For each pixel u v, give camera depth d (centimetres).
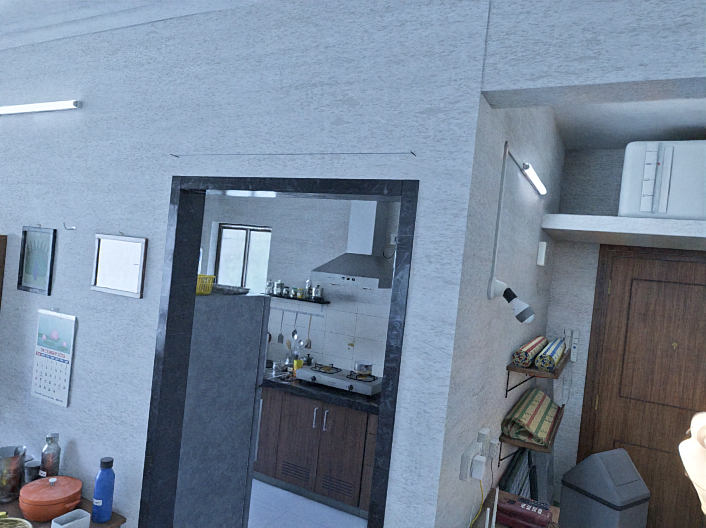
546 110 253.4
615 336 336.7
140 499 190.1
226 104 178.6
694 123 274.5
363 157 152.6
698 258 316.4
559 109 274.5
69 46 221.7
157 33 196.2
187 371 198.9
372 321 417.7
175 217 187.0
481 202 150.4
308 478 374.4
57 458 208.1
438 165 141.6
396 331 144.7
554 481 350.0
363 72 153.7
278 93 168.2
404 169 146.3
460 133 139.0
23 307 230.5
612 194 339.9
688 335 318.0
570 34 127.1
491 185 160.1
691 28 115.2
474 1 138.5
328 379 381.5
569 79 126.9
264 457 393.6
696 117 265.0
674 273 322.6
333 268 388.9
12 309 234.4
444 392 138.4
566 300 350.7
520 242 221.4
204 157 182.5
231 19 178.9
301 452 378.1
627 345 333.3
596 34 124.4
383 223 408.6
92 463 204.6
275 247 466.9
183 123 187.9
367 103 152.7
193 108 185.9
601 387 339.5
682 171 255.2
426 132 143.6
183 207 188.8
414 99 145.7
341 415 363.7
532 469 279.1
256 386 264.0
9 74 242.7
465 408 158.0
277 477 387.3
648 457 325.5
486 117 145.8
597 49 124.1
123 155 202.7
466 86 138.7
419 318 142.5
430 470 139.4
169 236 188.0
